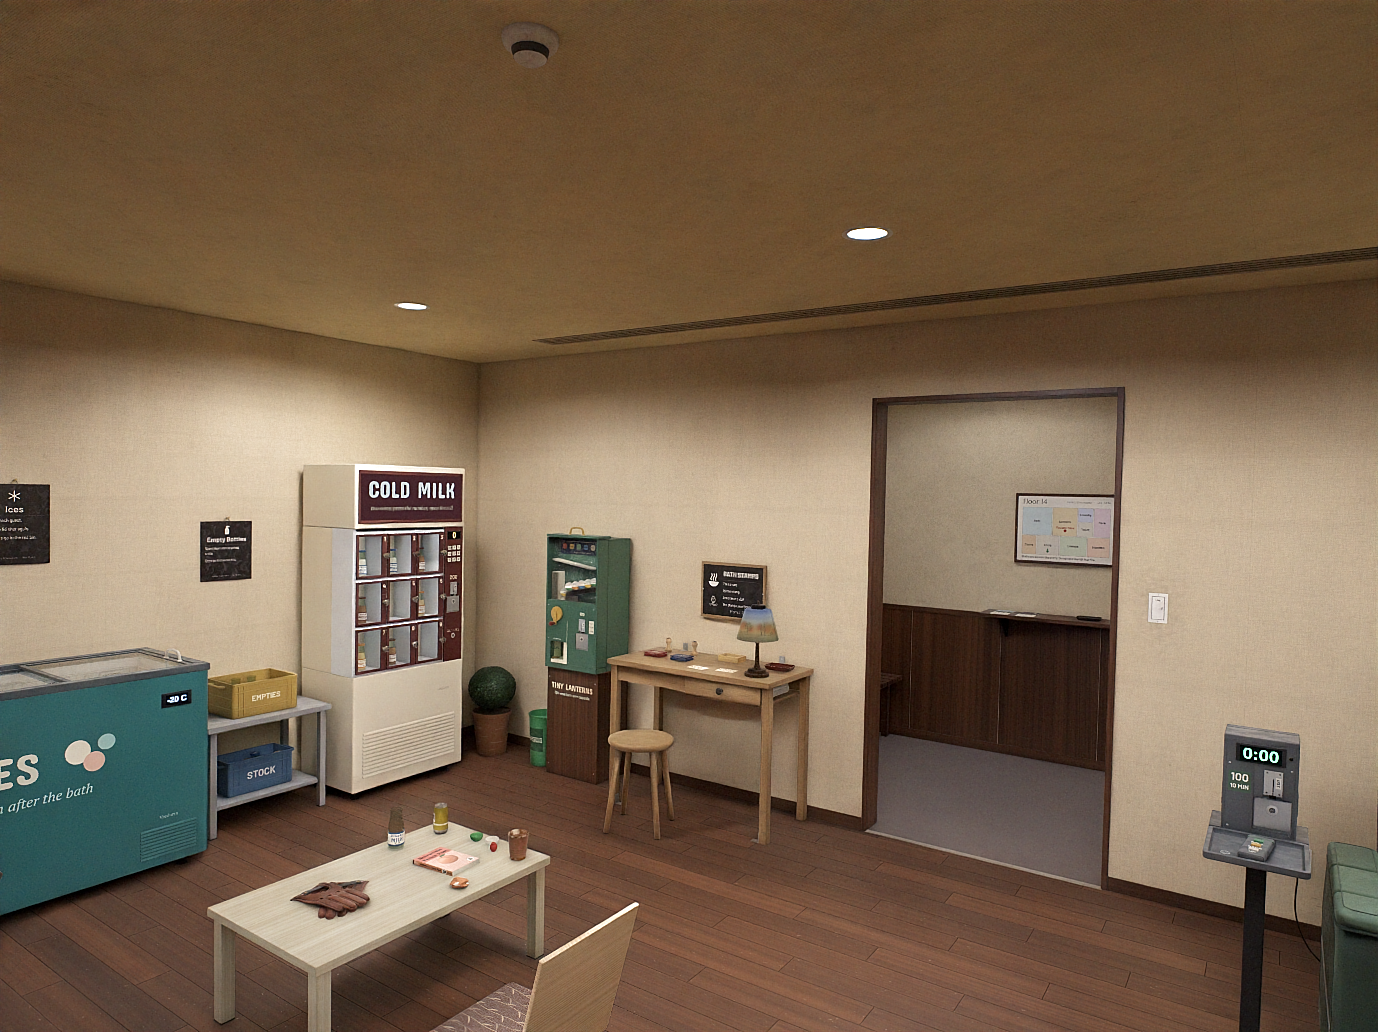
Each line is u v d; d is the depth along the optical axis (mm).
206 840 3751
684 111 1890
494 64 1696
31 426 3709
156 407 4120
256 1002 2739
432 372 5445
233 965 2642
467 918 3310
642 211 2572
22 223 2801
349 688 4475
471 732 5794
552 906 3421
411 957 3025
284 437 4654
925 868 3841
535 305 3916
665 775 4316
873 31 1547
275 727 4663
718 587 4691
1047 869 3853
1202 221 2550
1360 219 2497
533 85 1781
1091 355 3671
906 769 5237
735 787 4677
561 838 4094
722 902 3484
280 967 2942
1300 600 3272
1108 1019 2740
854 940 3205
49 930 3145
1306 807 3267
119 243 3019
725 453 4693
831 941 3195
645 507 4999
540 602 5468
